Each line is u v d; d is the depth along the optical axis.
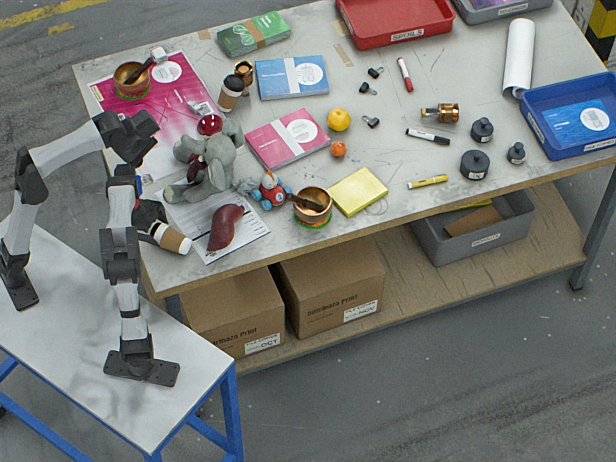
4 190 4.015
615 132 3.291
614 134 3.210
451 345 3.913
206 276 2.942
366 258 3.481
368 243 3.506
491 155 3.210
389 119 3.231
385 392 3.809
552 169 3.211
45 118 4.175
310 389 3.785
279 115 3.198
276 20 3.323
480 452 3.749
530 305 4.017
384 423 3.759
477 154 3.106
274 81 3.230
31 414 3.645
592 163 3.249
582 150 3.221
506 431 3.791
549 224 3.907
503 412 3.821
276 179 3.008
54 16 4.410
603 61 4.002
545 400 3.857
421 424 3.771
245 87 3.184
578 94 3.345
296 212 2.997
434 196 3.125
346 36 3.360
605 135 3.282
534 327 3.979
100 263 3.918
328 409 3.760
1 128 4.137
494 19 3.447
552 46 3.429
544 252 3.853
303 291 3.408
